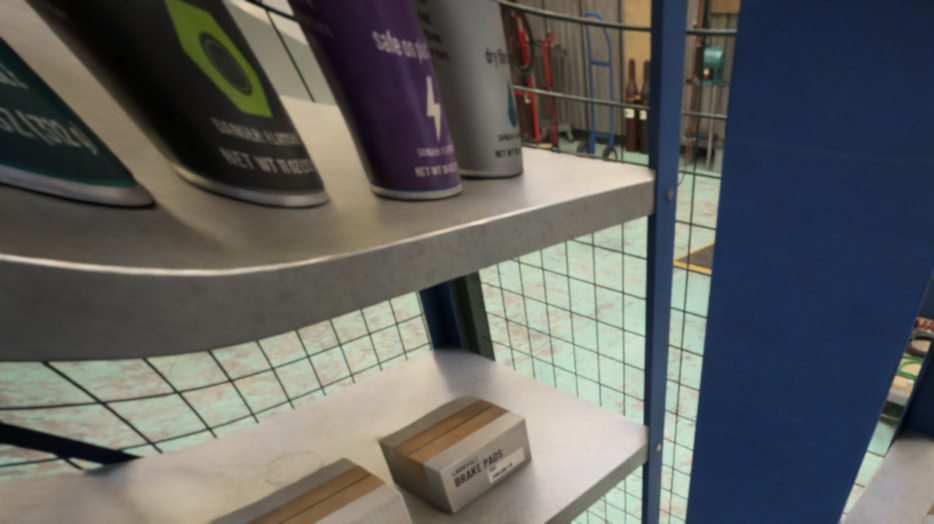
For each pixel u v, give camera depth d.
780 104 0.073
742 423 0.107
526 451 0.645
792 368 0.094
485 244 0.373
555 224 0.418
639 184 0.478
